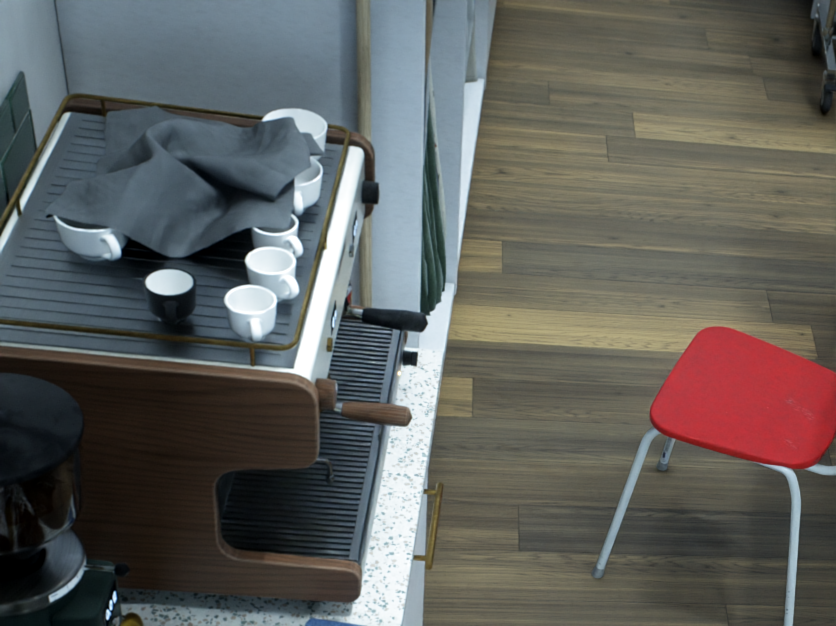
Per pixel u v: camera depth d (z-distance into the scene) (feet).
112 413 7.027
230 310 6.995
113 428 7.080
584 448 13.823
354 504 8.074
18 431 6.022
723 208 16.915
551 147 17.235
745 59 19.351
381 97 9.305
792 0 20.684
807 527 13.546
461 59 13.077
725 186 17.233
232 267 7.501
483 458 13.530
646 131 17.789
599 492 13.453
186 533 7.499
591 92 18.205
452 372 14.278
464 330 14.736
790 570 12.111
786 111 18.607
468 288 15.204
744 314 15.609
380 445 8.427
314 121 8.197
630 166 17.216
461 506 13.074
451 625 12.137
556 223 16.219
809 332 15.565
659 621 12.499
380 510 8.586
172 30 8.989
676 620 12.535
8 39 8.186
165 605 7.892
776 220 16.910
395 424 7.944
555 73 18.380
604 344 14.917
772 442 11.790
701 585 12.853
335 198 8.032
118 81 9.168
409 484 8.764
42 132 8.814
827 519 13.658
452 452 13.523
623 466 13.735
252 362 7.020
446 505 13.055
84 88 9.186
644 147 17.540
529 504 13.216
